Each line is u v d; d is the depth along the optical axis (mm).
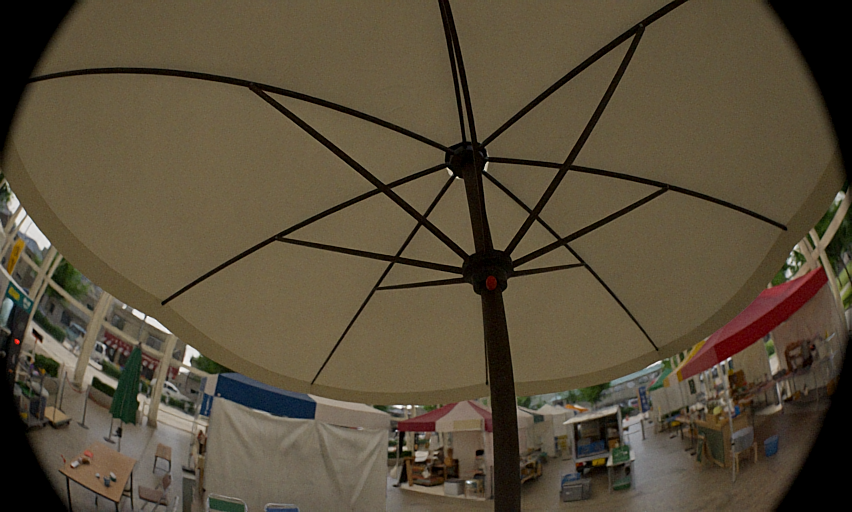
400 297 1333
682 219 690
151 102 374
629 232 865
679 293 952
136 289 733
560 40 435
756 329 1520
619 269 1050
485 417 5992
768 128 216
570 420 5247
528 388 1684
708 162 475
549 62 509
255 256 937
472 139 437
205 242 786
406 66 546
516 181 930
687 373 3365
